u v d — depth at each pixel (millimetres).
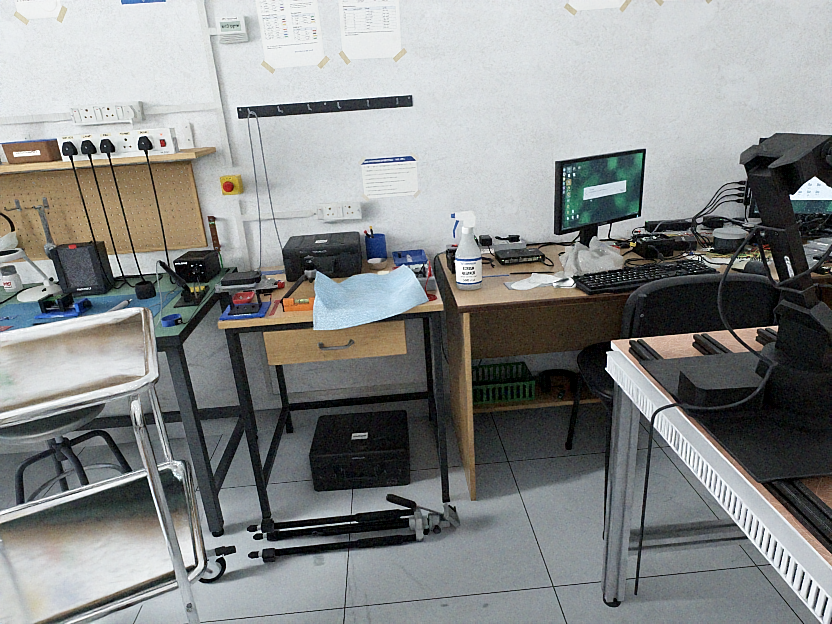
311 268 1839
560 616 1523
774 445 845
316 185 2157
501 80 2066
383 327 1740
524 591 1607
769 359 927
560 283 1801
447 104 2084
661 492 1956
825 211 2143
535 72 2064
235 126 2065
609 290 1686
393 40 1996
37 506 1397
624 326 1531
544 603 1565
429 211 2219
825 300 2157
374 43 1996
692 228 2144
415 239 2255
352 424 2199
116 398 972
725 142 2196
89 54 1954
